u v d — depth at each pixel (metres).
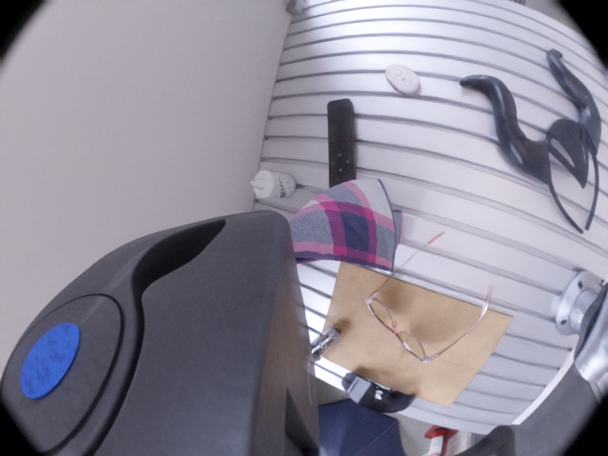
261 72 0.327
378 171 0.287
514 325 0.180
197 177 0.302
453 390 0.229
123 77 0.150
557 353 0.114
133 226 0.232
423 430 0.885
